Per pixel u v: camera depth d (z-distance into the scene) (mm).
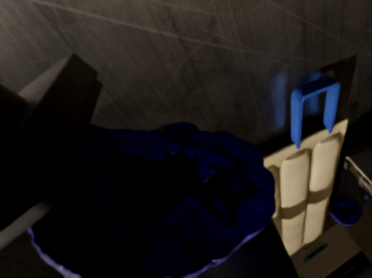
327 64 239
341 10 208
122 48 142
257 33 181
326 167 319
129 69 151
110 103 157
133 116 170
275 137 266
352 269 1614
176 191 76
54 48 127
